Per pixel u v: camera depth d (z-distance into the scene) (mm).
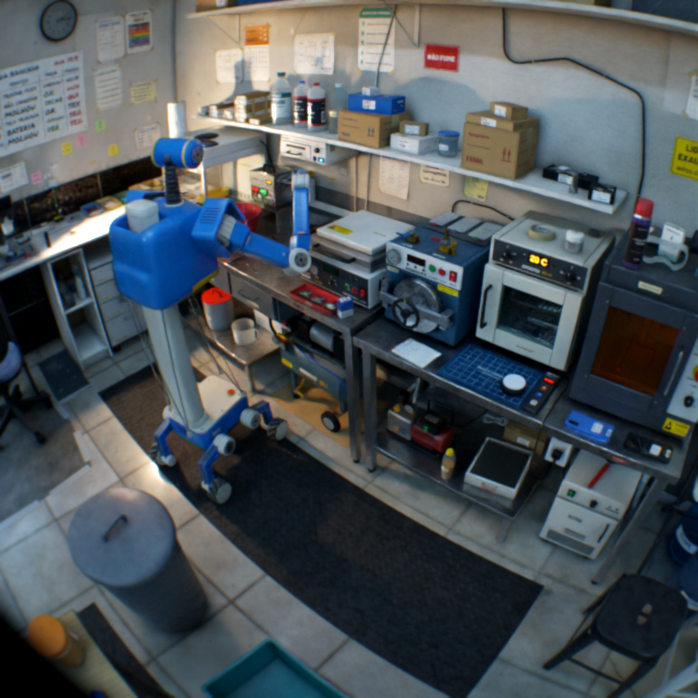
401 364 1747
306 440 2375
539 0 1341
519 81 1786
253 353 2661
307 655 1324
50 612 1157
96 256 2623
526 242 1622
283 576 1642
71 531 1116
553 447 1488
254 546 1757
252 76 2647
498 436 2199
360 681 1244
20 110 2217
